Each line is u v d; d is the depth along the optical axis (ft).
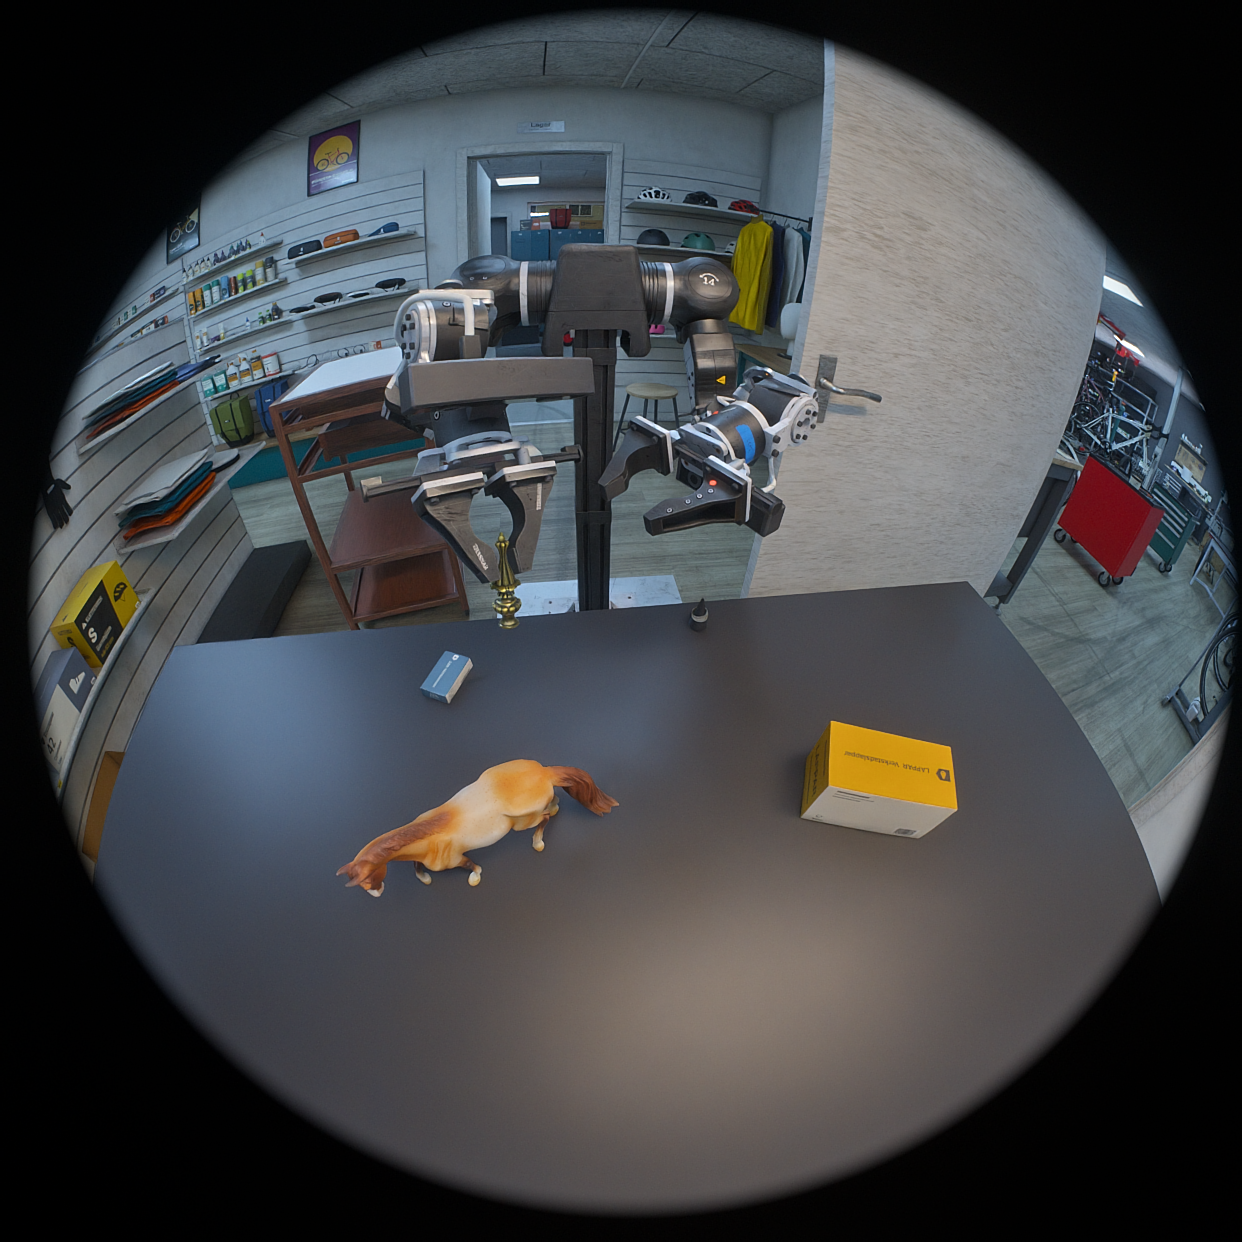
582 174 14.128
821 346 2.521
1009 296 2.224
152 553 3.547
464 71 3.708
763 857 1.333
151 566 3.534
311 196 5.423
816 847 1.352
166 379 2.732
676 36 2.938
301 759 1.450
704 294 1.733
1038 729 1.673
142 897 0.809
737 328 9.727
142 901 0.796
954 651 2.063
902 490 3.439
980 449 3.238
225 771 1.336
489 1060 0.814
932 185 1.674
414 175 5.896
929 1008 0.877
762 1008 0.964
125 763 1.197
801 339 2.522
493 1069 0.794
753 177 7.041
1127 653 5.661
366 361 4.131
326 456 4.453
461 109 5.026
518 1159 0.570
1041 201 1.528
